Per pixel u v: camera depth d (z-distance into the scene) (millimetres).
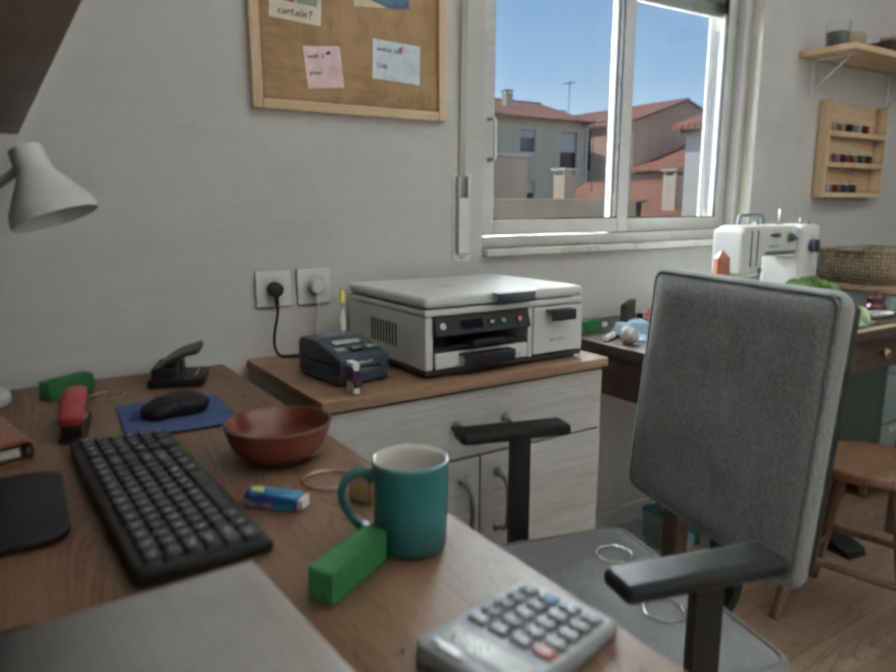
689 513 1201
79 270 1411
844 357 941
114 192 1423
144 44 1410
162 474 872
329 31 1596
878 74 2878
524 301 1504
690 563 838
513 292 1484
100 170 1403
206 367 1473
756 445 1052
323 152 1648
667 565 833
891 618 1882
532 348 1573
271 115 1569
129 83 1406
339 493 718
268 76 1538
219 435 1088
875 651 1743
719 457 1127
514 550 1304
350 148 1683
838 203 2870
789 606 1938
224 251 1560
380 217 1755
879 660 1709
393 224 1778
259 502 824
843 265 2639
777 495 1010
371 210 1739
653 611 1097
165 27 1425
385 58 1679
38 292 1378
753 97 2498
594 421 1670
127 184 1433
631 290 2289
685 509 1212
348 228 1713
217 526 733
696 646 855
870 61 2638
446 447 1444
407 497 688
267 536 728
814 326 959
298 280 1655
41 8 460
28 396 1310
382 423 1351
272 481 907
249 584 615
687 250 2408
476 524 1521
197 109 1483
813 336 960
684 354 1226
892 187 3082
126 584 661
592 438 1676
